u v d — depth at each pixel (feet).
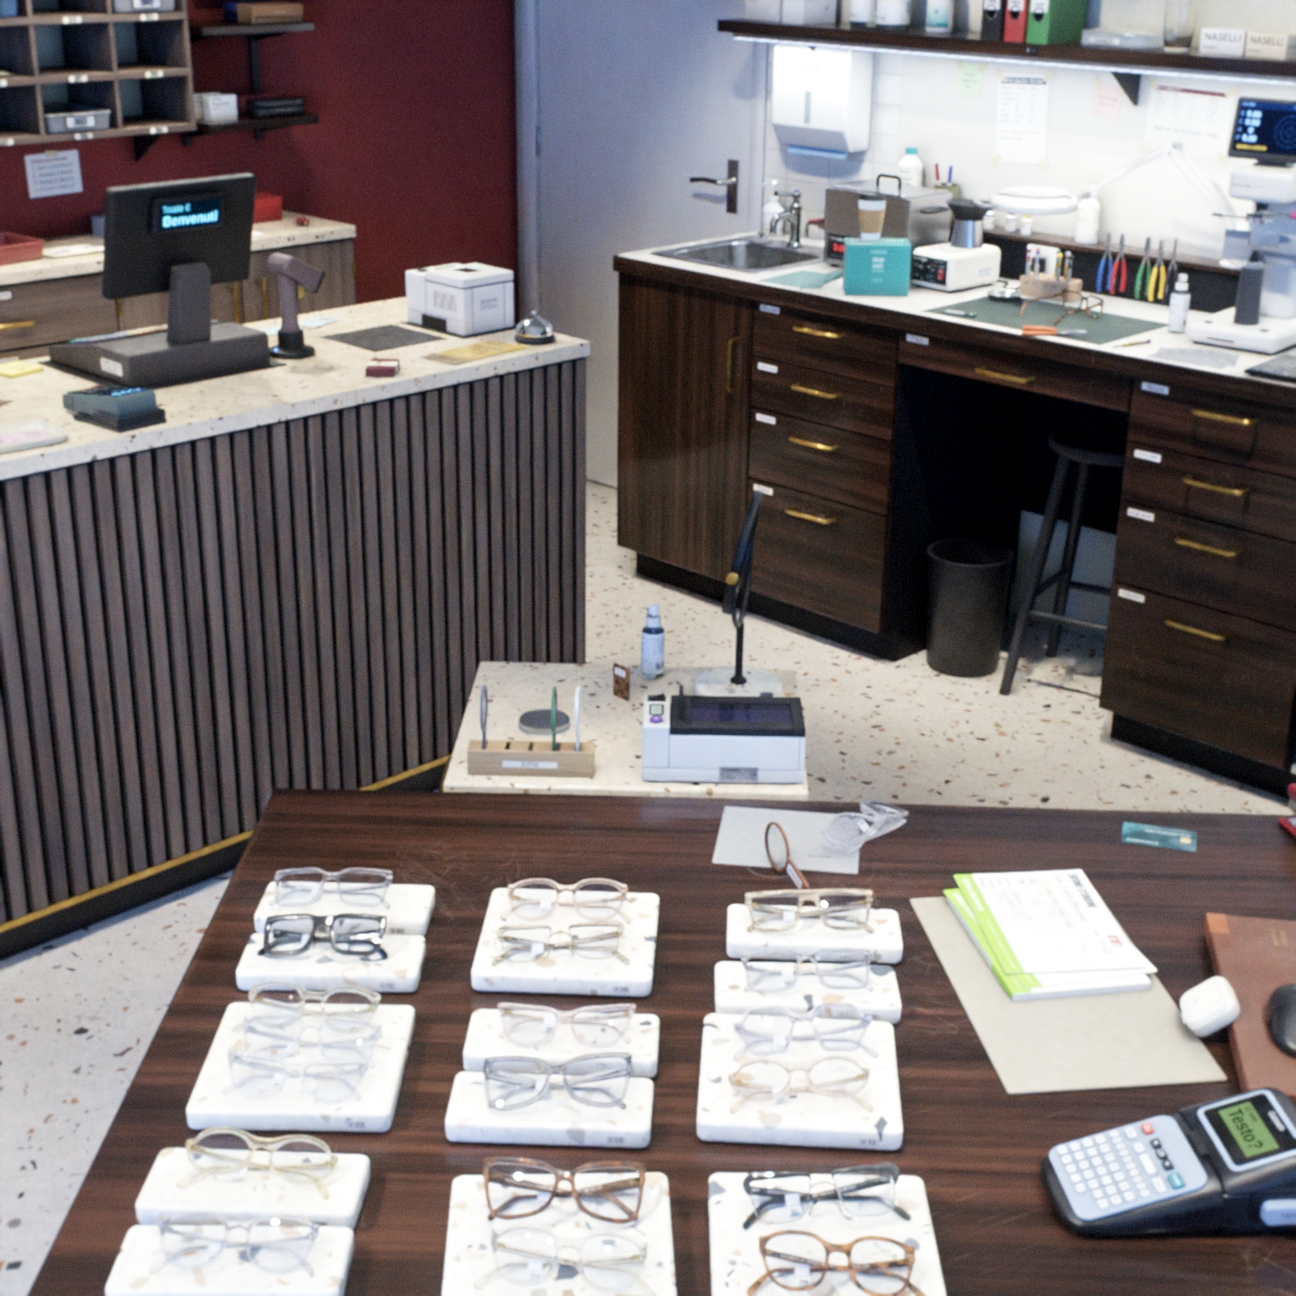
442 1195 5.451
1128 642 13.808
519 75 19.536
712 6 17.522
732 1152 5.651
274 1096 5.755
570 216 19.542
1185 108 14.469
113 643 11.028
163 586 11.236
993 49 14.720
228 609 11.547
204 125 16.506
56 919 11.453
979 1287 5.128
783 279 15.536
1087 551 16.135
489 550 12.999
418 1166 5.572
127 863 11.593
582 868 7.258
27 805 10.914
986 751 14.151
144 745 11.372
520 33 19.371
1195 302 14.530
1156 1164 5.406
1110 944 6.694
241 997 6.397
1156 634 13.625
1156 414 13.176
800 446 15.556
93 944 11.443
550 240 19.844
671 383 16.418
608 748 8.343
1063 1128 5.785
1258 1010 6.238
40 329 15.391
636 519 17.169
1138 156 14.845
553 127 19.388
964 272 15.064
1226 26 14.127
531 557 13.321
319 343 12.896
